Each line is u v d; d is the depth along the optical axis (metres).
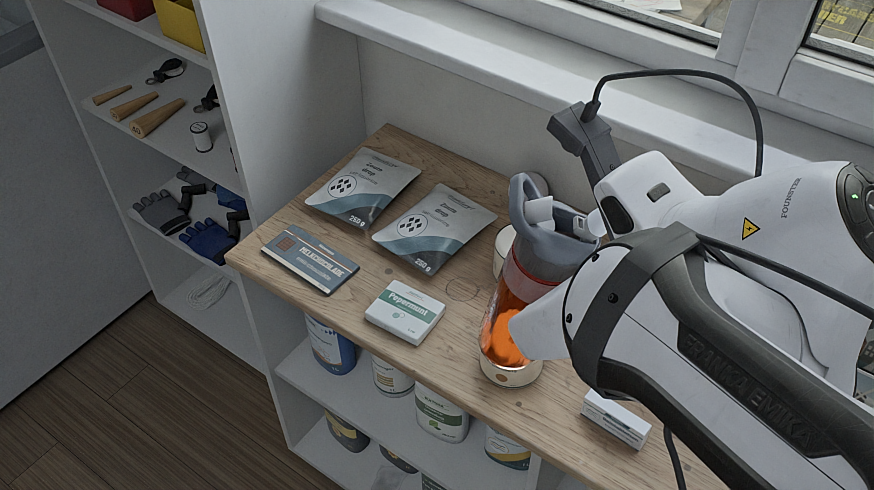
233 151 1.288
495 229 1.301
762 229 0.455
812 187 0.435
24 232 1.714
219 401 1.933
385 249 1.270
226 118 1.234
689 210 0.527
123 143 1.725
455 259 1.253
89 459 1.825
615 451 1.011
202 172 1.438
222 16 1.124
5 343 1.801
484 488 1.345
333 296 1.200
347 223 1.314
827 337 0.423
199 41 1.179
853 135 1.010
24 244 1.728
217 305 2.038
